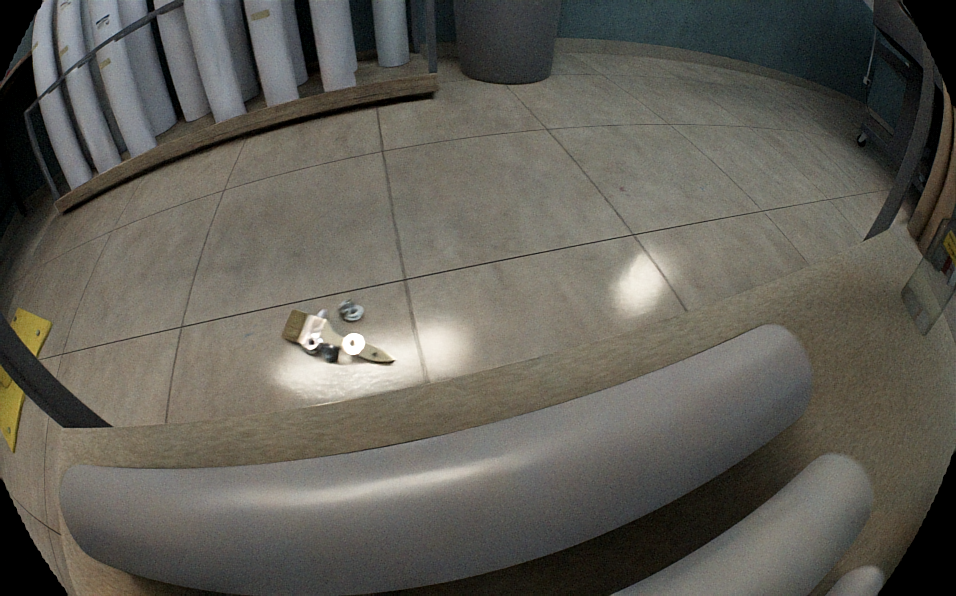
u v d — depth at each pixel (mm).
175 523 147
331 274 674
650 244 720
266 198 841
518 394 311
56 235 836
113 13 601
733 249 713
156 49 1018
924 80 212
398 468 190
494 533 170
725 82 1556
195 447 265
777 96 1578
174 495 161
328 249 717
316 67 1351
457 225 755
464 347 575
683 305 619
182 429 274
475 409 303
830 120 1518
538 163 906
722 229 756
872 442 227
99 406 457
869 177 1072
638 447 190
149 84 972
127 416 457
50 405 213
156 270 691
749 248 717
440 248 714
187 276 677
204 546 145
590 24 1509
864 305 354
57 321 578
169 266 698
